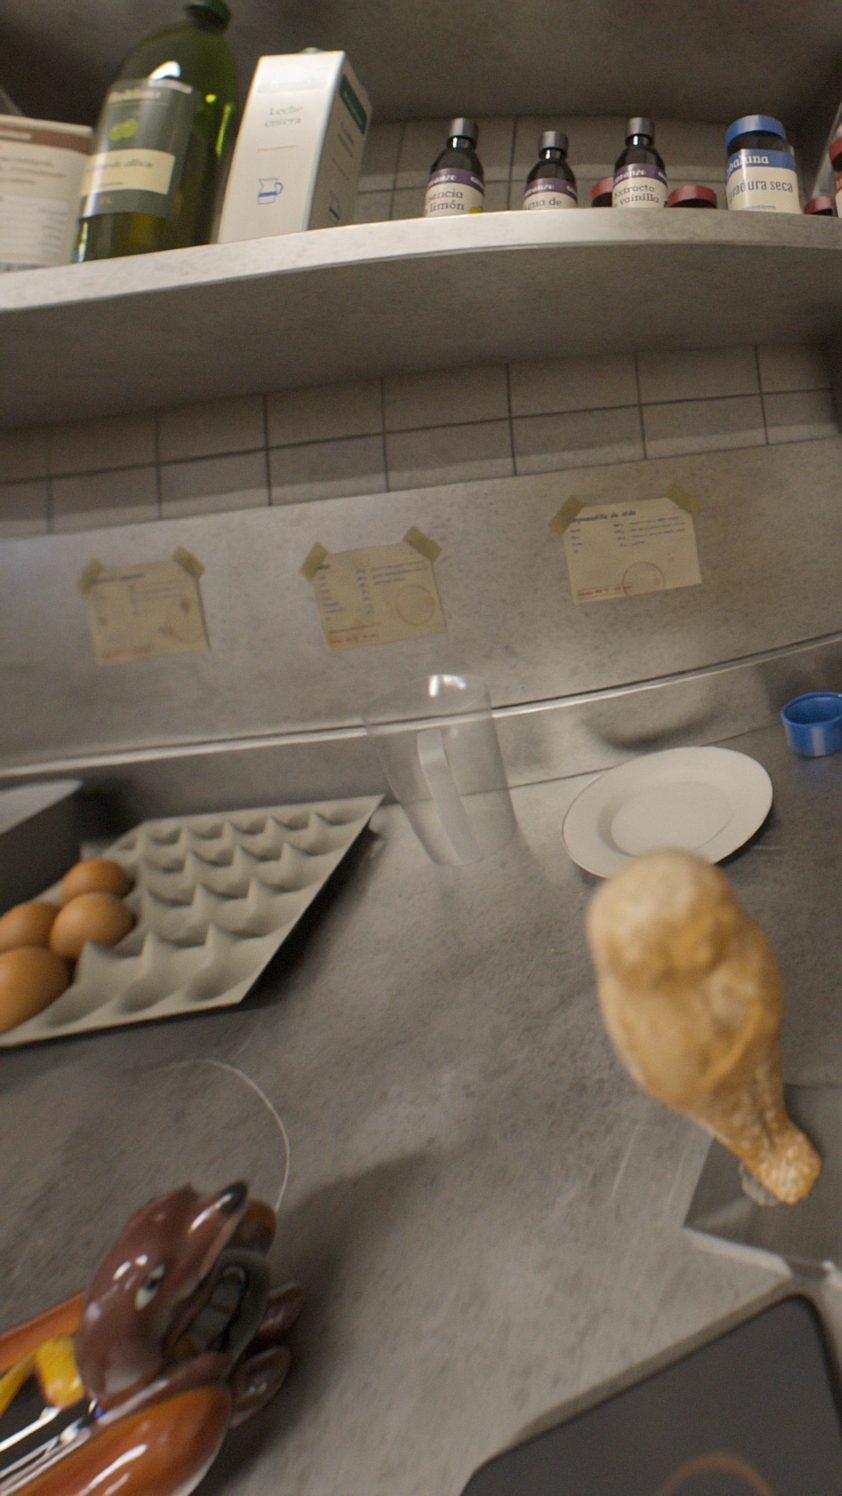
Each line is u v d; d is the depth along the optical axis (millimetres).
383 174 418
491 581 451
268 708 315
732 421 591
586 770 450
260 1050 103
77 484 236
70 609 218
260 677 316
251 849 227
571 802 394
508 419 480
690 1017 87
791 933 244
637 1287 61
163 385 249
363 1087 105
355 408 401
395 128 423
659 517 537
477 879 272
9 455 198
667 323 464
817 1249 69
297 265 194
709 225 312
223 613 305
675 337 516
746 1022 96
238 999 113
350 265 211
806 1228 76
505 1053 141
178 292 159
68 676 208
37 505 211
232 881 185
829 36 480
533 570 472
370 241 215
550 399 501
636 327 457
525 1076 131
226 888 178
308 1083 98
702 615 548
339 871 243
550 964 205
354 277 224
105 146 139
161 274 151
